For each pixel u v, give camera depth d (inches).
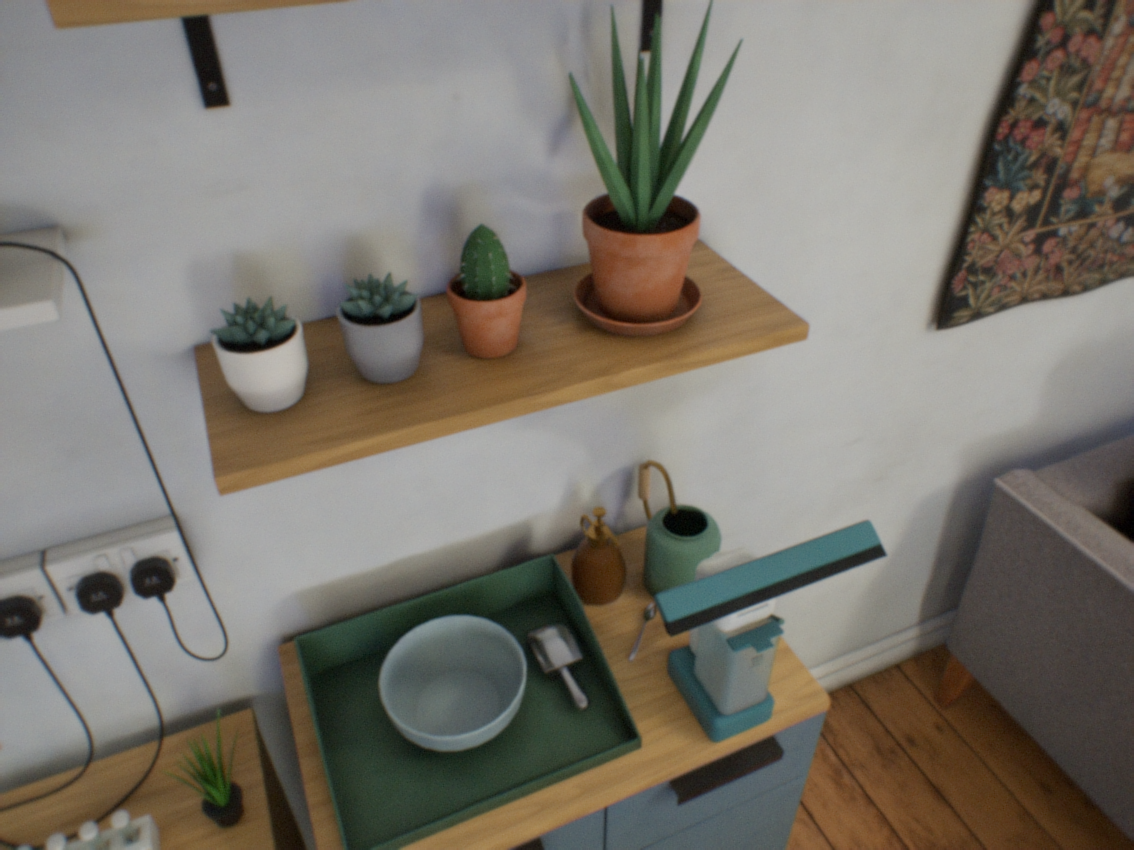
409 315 33.27
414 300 33.38
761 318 38.56
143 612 44.34
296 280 37.58
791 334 37.99
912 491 68.51
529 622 49.42
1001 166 50.23
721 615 35.10
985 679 73.21
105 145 31.64
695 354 36.30
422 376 35.14
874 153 46.98
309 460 31.31
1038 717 68.44
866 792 74.00
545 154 39.03
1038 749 76.99
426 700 45.05
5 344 34.15
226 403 33.78
